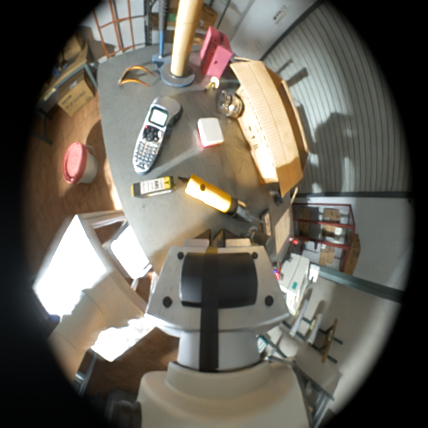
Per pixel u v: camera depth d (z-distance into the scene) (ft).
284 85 0.717
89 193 1.614
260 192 1.203
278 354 2.744
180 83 0.637
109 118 0.388
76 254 0.333
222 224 0.945
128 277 2.398
